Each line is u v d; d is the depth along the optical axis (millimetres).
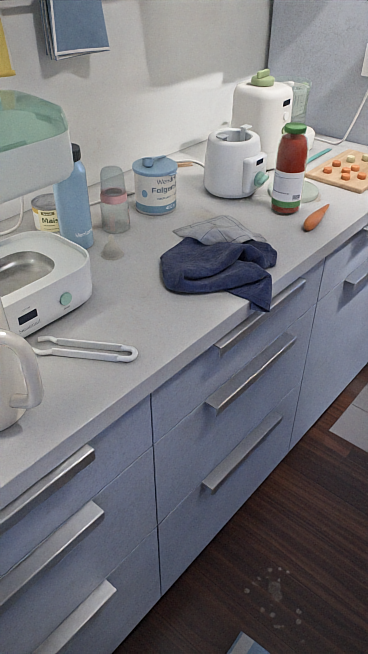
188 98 1562
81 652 1097
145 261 1101
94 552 963
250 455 1418
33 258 985
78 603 996
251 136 1312
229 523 1620
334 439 1884
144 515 1062
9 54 1024
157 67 1419
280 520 1629
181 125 1587
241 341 1079
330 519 1633
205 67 1564
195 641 1355
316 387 1640
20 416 752
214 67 1594
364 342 1878
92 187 1398
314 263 1163
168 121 1537
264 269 1063
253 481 1535
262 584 1473
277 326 1195
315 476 1759
